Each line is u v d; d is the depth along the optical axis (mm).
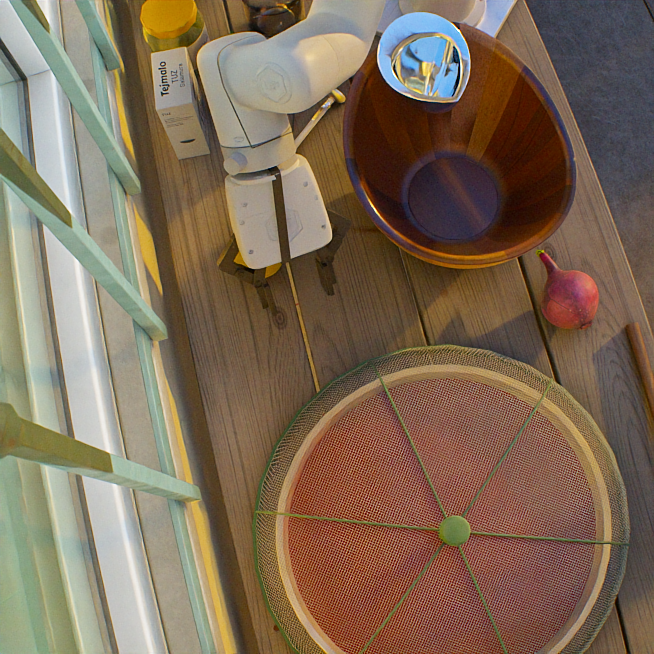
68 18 778
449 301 1037
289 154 841
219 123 818
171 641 624
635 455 975
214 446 1005
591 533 883
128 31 1292
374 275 1050
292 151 846
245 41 775
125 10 1307
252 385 1022
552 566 935
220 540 1029
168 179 1098
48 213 424
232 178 857
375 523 888
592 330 1018
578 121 1902
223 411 1015
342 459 981
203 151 1094
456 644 918
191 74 1011
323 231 895
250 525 978
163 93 975
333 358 1025
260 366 1027
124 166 675
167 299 1092
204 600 633
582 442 949
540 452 971
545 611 922
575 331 1019
